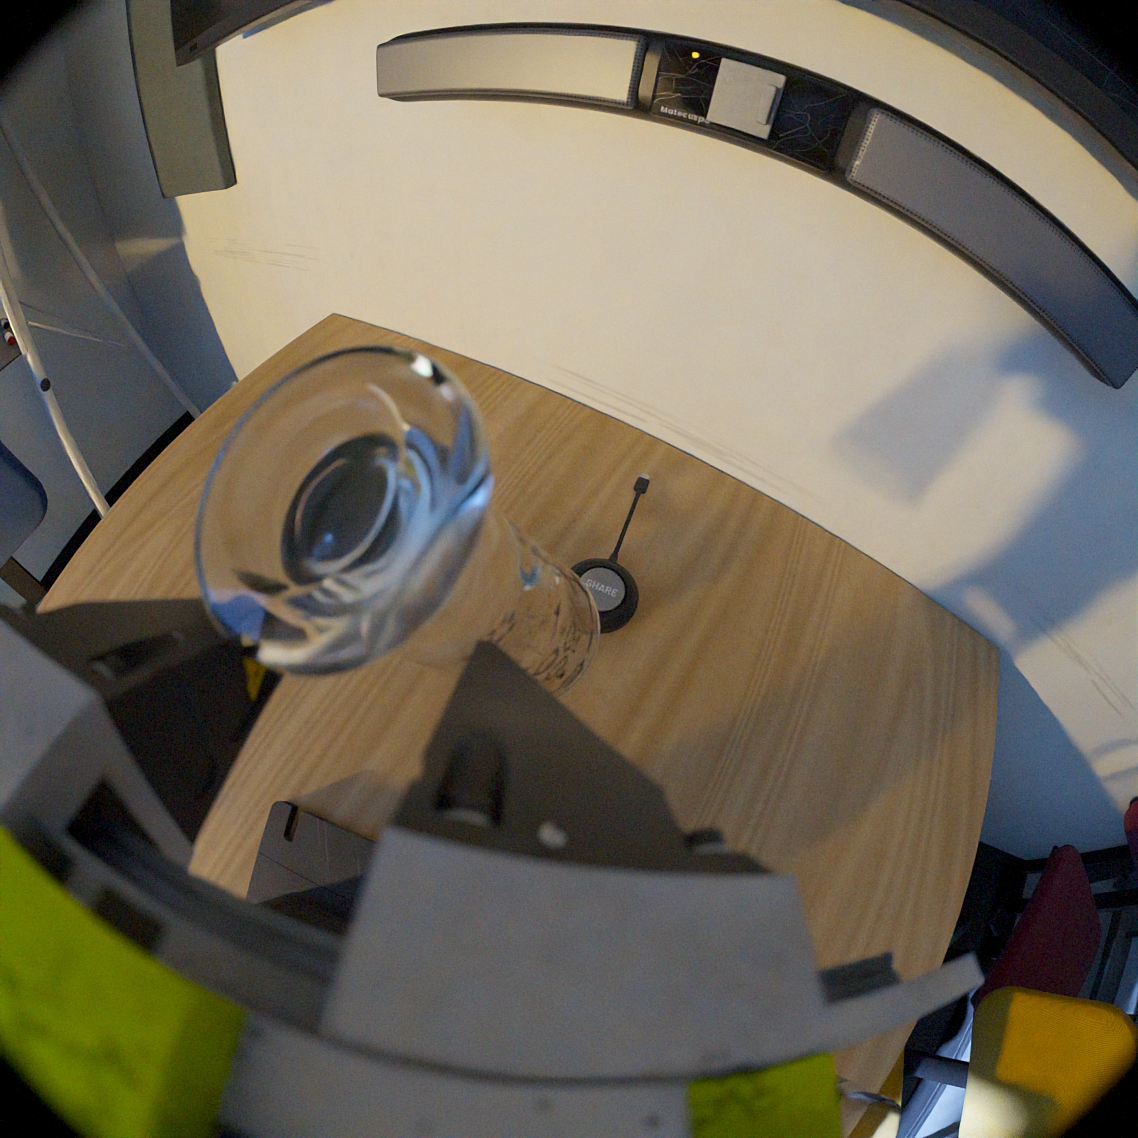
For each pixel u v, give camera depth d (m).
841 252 0.233
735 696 0.339
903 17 0.072
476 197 0.326
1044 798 0.522
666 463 0.448
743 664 0.352
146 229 0.540
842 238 0.225
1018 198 0.096
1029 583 0.314
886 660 0.367
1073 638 0.307
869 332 0.267
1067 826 0.532
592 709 0.324
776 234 0.249
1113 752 0.337
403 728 0.300
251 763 0.267
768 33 0.127
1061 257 0.099
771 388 0.354
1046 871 0.421
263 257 0.499
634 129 0.227
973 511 0.313
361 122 0.280
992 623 0.378
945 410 0.271
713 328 0.338
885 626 0.385
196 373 1.006
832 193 0.203
